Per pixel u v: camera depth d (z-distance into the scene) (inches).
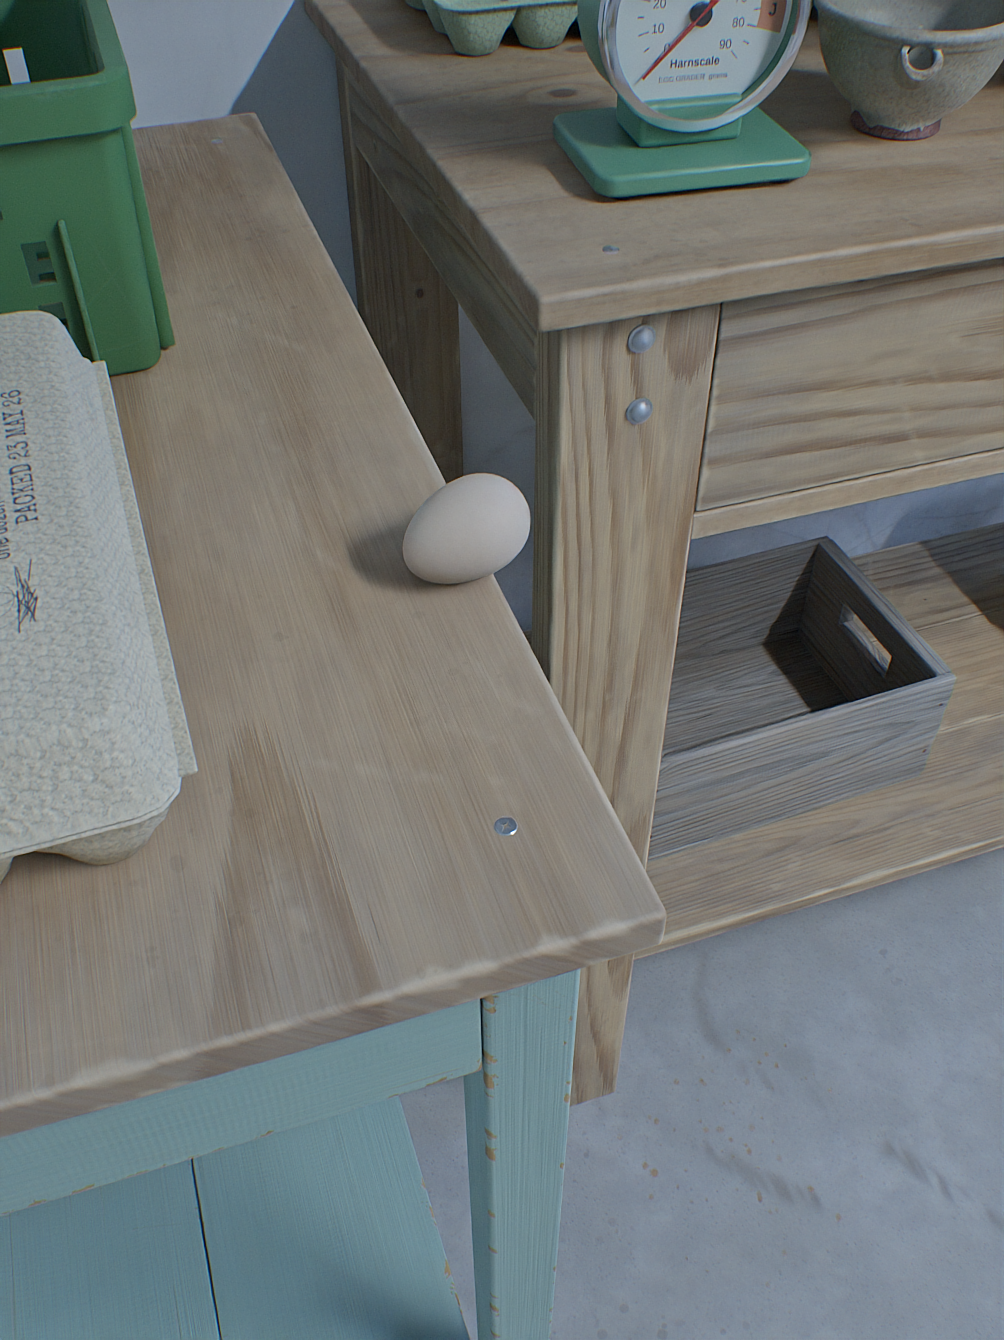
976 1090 48.50
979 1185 45.72
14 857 16.05
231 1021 14.33
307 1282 34.43
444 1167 46.37
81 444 18.34
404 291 43.11
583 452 25.97
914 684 45.75
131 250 23.11
